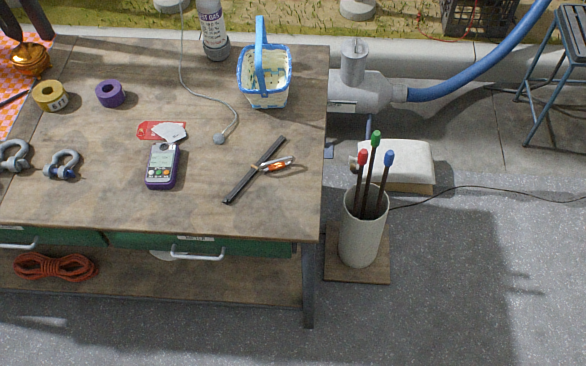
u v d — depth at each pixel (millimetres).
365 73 2389
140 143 1472
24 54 1549
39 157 1447
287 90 1466
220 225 1321
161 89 1588
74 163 1417
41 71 1590
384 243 2199
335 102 2381
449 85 2568
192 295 1850
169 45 1699
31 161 1439
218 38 1572
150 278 1888
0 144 1450
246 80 1517
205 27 1535
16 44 1705
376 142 1575
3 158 1446
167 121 1515
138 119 1522
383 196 1872
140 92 1582
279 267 1909
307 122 1510
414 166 2254
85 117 1528
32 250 1955
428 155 2296
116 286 1872
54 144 1472
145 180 1365
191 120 1518
